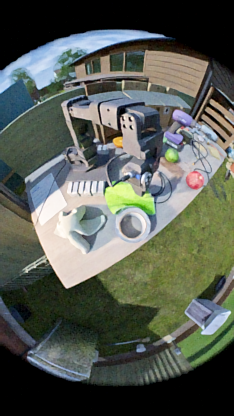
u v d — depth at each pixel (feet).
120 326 2.532
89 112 0.326
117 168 1.348
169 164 1.392
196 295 2.832
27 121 0.639
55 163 1.404
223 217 3.968
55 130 1.062
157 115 0.262
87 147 0.815
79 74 3.955
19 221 1.051
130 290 3.178
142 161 0.438
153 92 0.973
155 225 1.132
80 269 0.987
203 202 4.217
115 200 1.183
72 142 1.460
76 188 1.116
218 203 4.217
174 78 1.357
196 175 1.077
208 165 1.454
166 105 1.006
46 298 2.836
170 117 1.550
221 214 4.026
